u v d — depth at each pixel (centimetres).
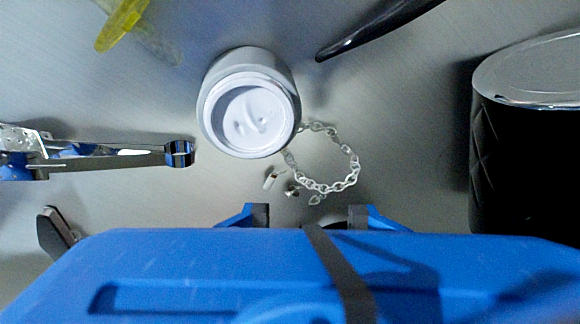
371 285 11.0
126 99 22.9
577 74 18.5
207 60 21.9
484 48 23.0
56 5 19.6
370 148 26.9
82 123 23.7
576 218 20.4
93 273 11.9
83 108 23.1
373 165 28.0
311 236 13.1
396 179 29.0
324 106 24.4
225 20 20.6
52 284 11.4
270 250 12.9
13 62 21.2
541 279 11.4
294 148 26.3
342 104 24.5
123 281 11.5
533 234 22.4
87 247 13.5
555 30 22.9
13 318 10.2
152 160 23.4
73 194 27.1
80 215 28.4
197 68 22.1
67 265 12.4
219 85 18.5
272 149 20.8
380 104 24.7
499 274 11.6
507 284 11.1
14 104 22.7
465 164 28.7
